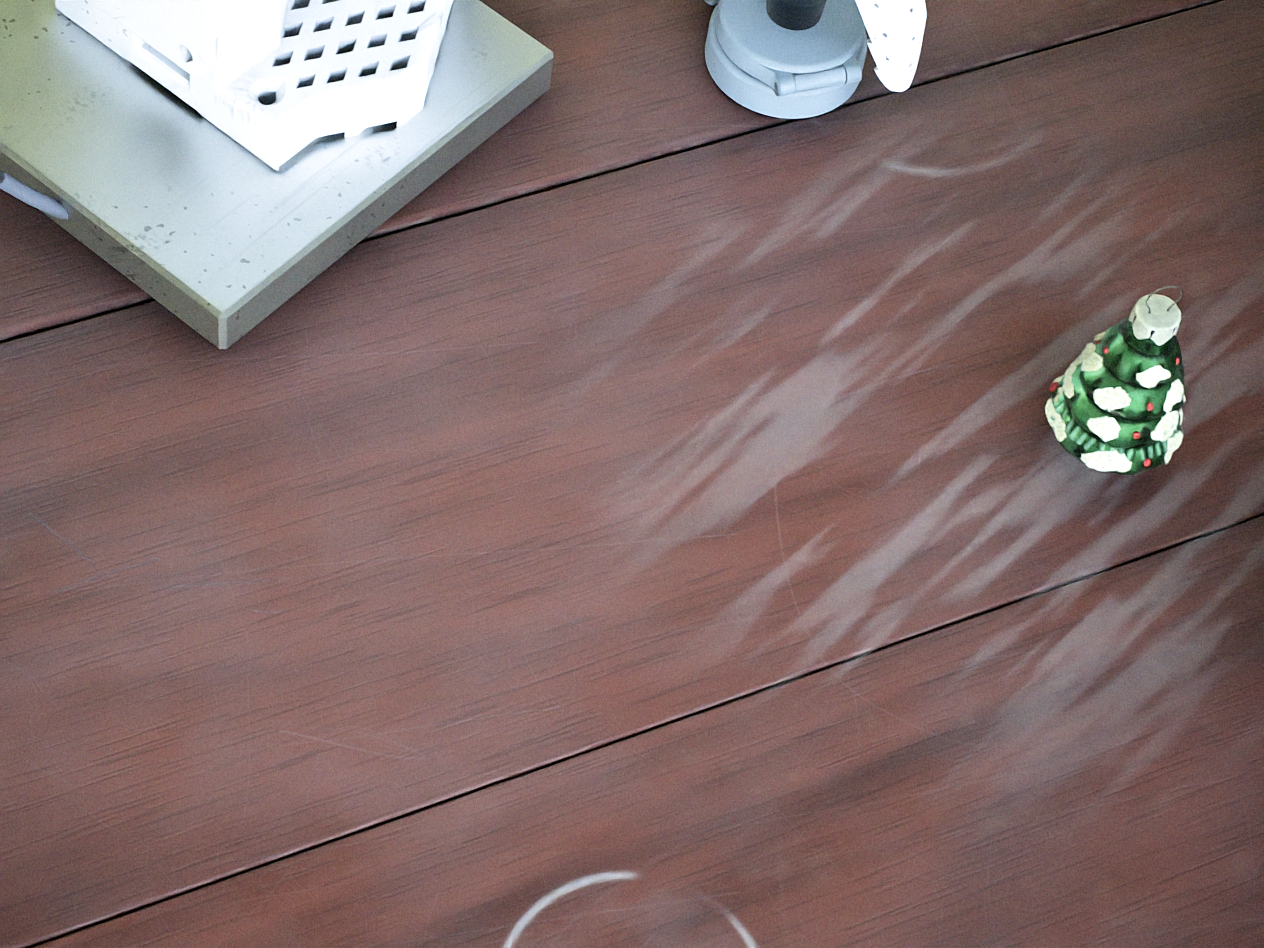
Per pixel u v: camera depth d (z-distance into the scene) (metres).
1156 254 0.820
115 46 0.795
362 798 0.694
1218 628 0.749
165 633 0.714
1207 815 0.717
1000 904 0.696
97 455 0.742
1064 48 0.863
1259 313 0.812
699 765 0.709
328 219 0.773
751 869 0.694
